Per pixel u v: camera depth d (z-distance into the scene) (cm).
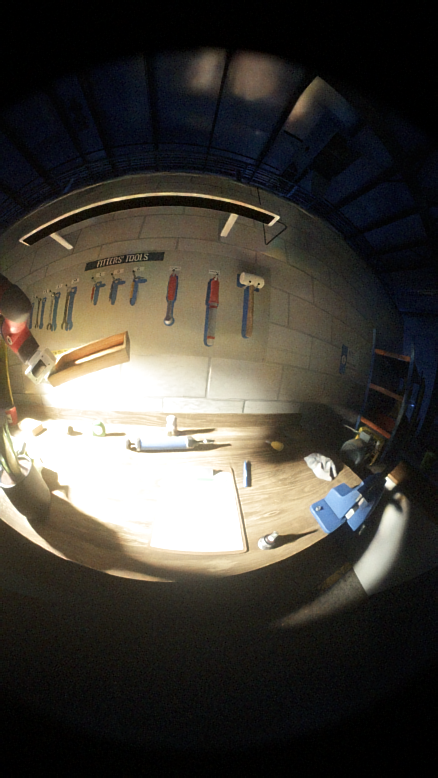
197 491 43.5
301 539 24.5
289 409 89.0
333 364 82.9
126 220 38.6
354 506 23.5
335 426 103.5
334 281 61.2
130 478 45.3
